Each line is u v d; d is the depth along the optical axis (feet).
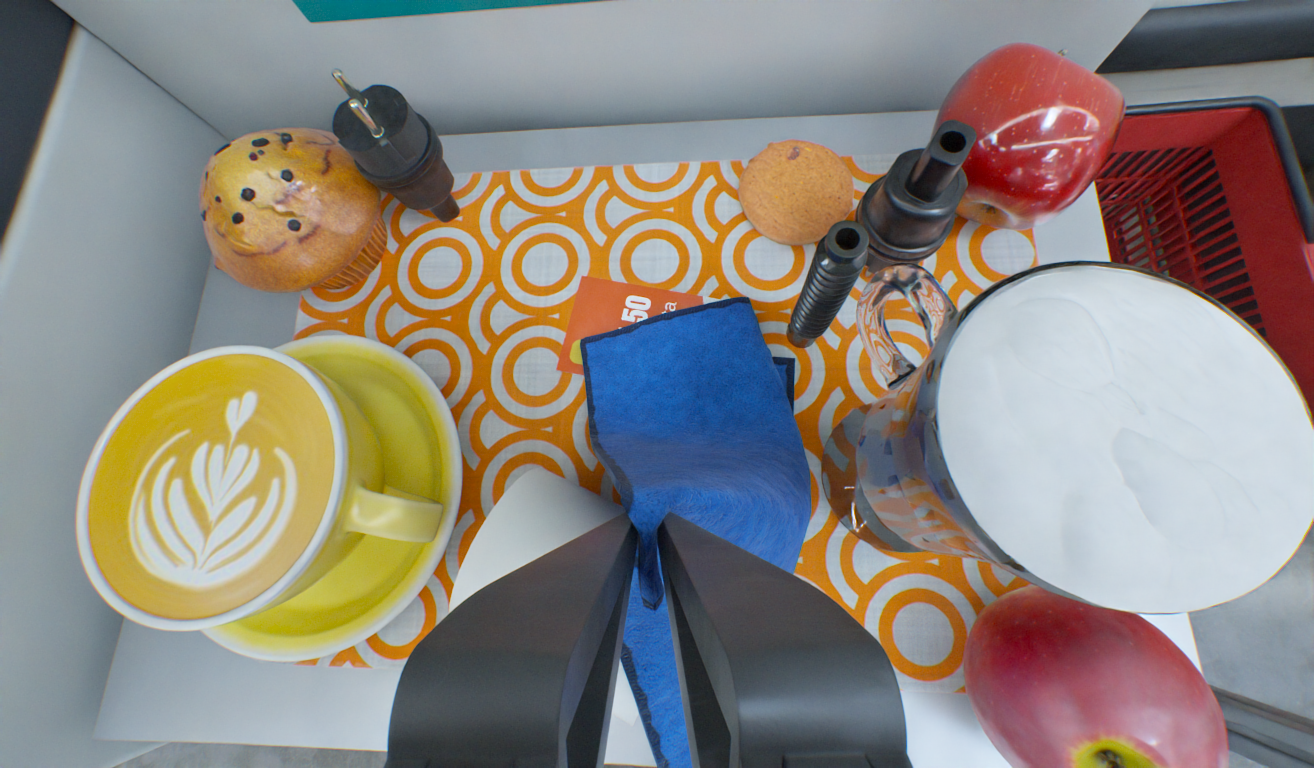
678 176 1.043
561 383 0.963
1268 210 2.030
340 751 2.798
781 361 0.928
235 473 0.713
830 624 0.242
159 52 0.984
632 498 0.428
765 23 0.907
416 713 0.206
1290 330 1.959
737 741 0.208
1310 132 2.837
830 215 0.960
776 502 0.599
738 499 0.517
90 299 0.945
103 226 0.966
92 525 0.714
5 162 0.839
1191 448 0.366
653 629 0.588
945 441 0.406
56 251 0.899
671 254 1.004
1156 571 0.355
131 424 0.745
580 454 0.929
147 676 0.916
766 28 0.916
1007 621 0.691
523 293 1.013
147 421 0.744
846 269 0.645
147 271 1.039
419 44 0.956
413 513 0.728
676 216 1.023
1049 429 0.374
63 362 0.905
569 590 0.285
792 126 1.063
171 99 1.091
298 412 0.727
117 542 0.705
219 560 0.686
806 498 0.723
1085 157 0.770
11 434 0.840
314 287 1.058
